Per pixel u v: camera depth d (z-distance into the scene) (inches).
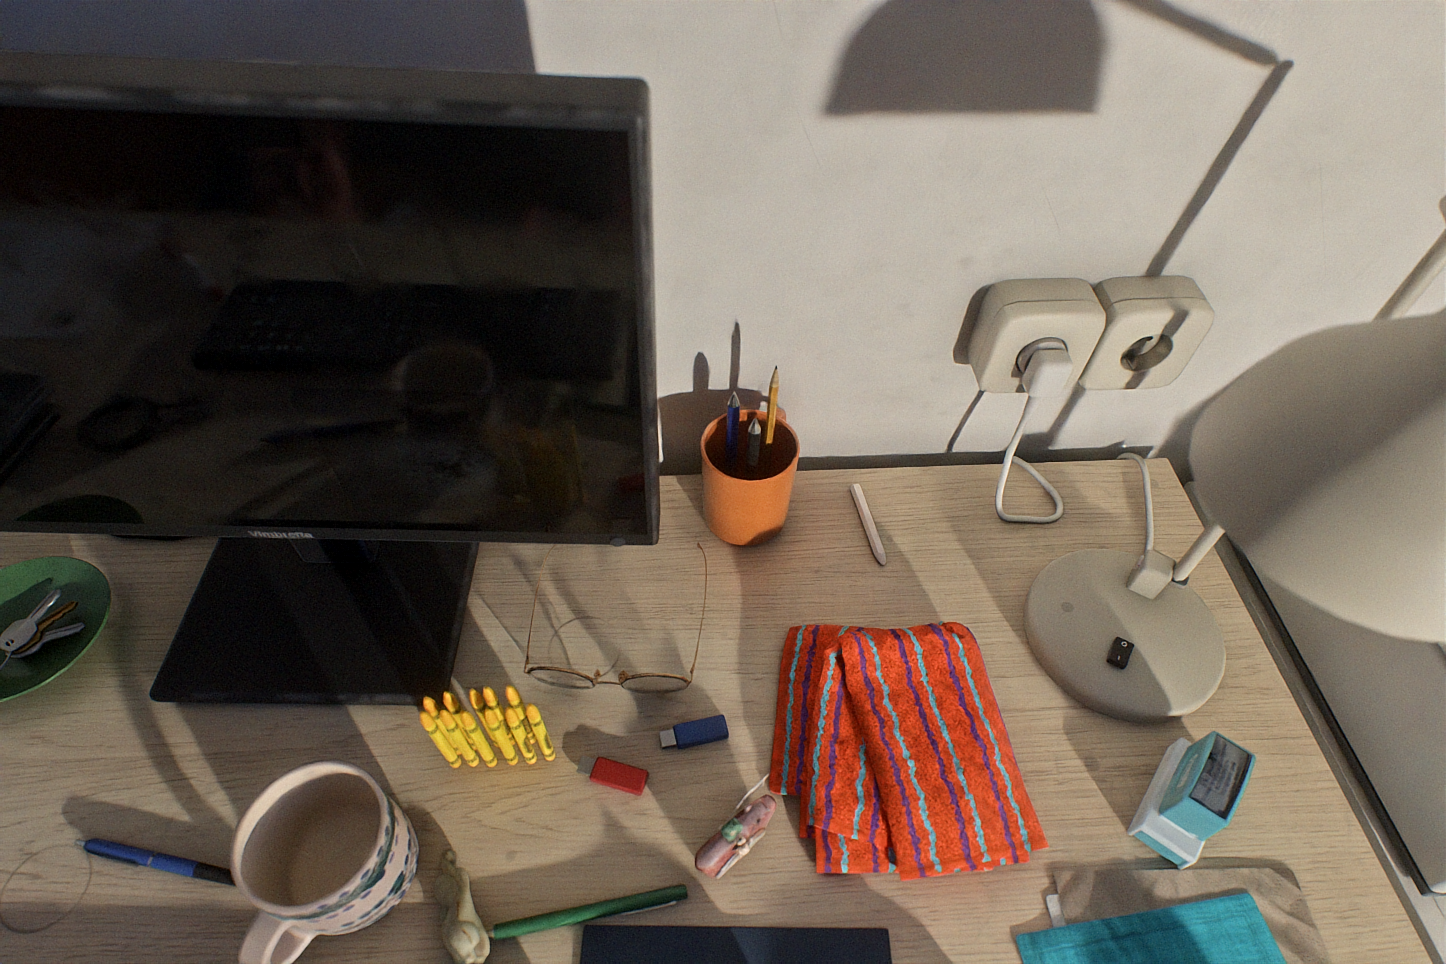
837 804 21.97
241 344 17.20
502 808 22.60
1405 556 11.08
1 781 22.72
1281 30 19.46
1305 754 24.09
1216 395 29.71
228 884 21.07
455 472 20.64
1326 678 26.13
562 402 18.65
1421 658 22.77
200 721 23.92
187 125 13.42
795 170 21.54
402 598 25.95
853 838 21.87
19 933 20.44
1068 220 23.32
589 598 26.79
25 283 15.92
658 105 19.93
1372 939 21.08
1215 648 25.42
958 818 21.49
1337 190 23.10
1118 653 24.81
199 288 16.04
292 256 15.46
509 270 15.74
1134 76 20.11
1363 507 11.20
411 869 21.09
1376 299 26.49
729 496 25.91
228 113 13.28
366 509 21.87
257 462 20.29
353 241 15.20
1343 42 19.78
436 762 23.35
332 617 25.42
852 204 22.46
